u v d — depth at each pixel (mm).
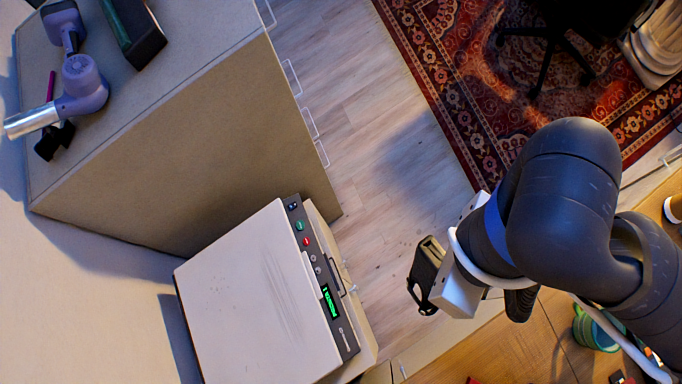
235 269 966
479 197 431
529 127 1883
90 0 747
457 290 406
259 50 684
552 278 216
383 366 1594
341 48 2151
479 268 346
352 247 1881
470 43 2038
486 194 432
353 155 1991
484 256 323
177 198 929
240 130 853
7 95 706
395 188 1918
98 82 627
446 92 1991
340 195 1951
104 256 855
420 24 2108
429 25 2099
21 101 715
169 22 692
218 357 920
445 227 1837
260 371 898
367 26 2161
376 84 2066
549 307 869
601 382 812
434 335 1445
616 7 1186
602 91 1868
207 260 982
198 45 667
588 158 211
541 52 1967
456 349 880
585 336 777
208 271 975
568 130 223
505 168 1853
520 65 1967
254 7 668
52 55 729
